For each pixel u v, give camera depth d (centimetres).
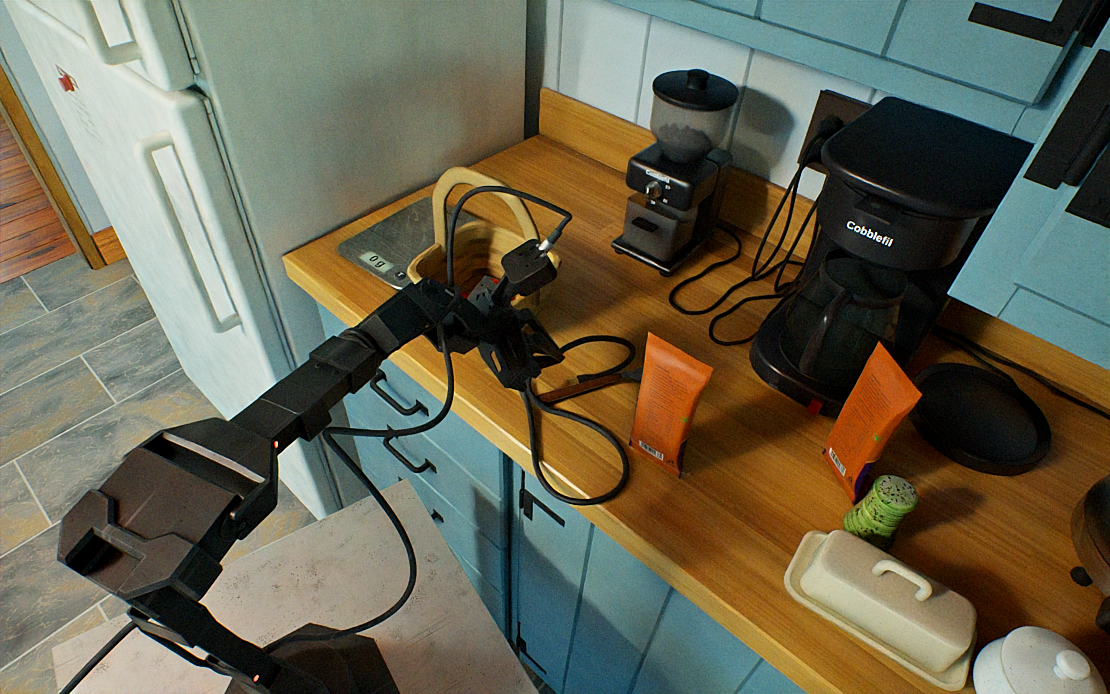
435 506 124.5
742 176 110.9
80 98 113.4
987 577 70.1
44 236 259.0
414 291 60.5
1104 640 65.3
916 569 64.4
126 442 188.6
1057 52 50.1
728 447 81.8
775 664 66.3
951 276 80.1
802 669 63.4
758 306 101.5
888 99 80.1
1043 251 33.1
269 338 114.2
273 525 171.7
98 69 96.4
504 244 99.1
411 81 109.1
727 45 102.9
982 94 56.9
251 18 84.3
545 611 112.5
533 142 136.8
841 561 64.6
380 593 82.9
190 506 40.7
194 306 133.6
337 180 108.2
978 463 79.2
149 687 73.4
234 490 45.1
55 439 188.1
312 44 92.5
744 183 111.3
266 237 103.4
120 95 95.1
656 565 72.8
